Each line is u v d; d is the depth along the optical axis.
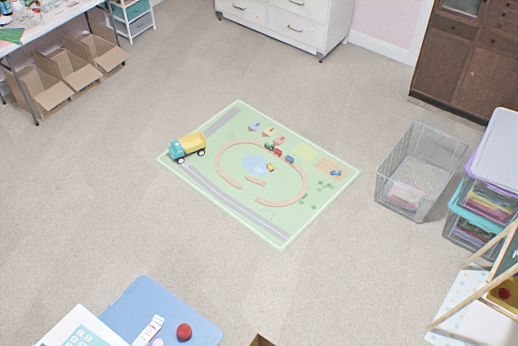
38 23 3.463
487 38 3.318
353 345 2.705
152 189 3.434
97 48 4.365
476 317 2.807
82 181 3.483
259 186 3.442
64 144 3.724
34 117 3.796
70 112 3.960
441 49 3.564
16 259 3.067
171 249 3.112
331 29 4.169
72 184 3.465
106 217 3.277
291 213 3.288
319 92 4.119
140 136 3.779
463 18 3.331
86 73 3.944
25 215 3.289
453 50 3.514
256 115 3.924
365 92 4.118
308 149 3.677
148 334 2.430
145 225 3.234
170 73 4.290
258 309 2.845
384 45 4.393
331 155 3.636
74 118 3.914
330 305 2.861
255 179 3.469
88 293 2.913
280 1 4.230
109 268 3.024
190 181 3.473
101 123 3.875
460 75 3.612
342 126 3.848
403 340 2.723
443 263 3.043
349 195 3.396
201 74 4.280
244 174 3.515
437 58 3.626
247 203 3.344
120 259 3.065
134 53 4.484
